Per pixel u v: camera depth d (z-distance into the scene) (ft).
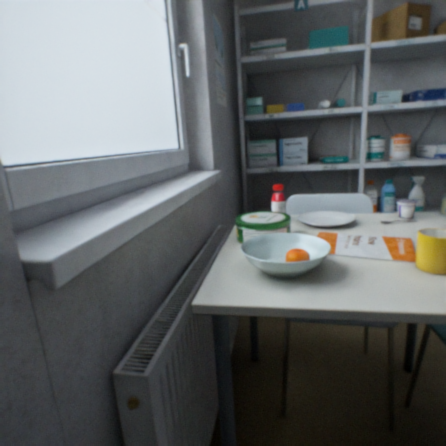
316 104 7.784
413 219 3.911
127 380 1.833
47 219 2.056
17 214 1.824
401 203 3.903
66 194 2.136
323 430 3.797
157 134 3.916
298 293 2.242
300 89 7.761
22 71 1.887
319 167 6.870
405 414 3.943
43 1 2.062
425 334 3.678
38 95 2.008
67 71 2.284
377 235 3.392
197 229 4.073
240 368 4.917
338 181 8.162
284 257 2.882
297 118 7.430
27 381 1.356
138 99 3.410
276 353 5.209
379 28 6.521
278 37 7.554
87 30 2.527
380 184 7.997
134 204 2.486
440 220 3.797
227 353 2.393
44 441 1.446
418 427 3.760
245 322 6.151
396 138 6.673
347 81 7.532
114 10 2.943
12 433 1.278
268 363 4.989
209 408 3.267
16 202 1.733
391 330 3.517
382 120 7.614
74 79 2.360
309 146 8.067
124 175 2.921
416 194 6.933
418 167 7.739
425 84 7.263
